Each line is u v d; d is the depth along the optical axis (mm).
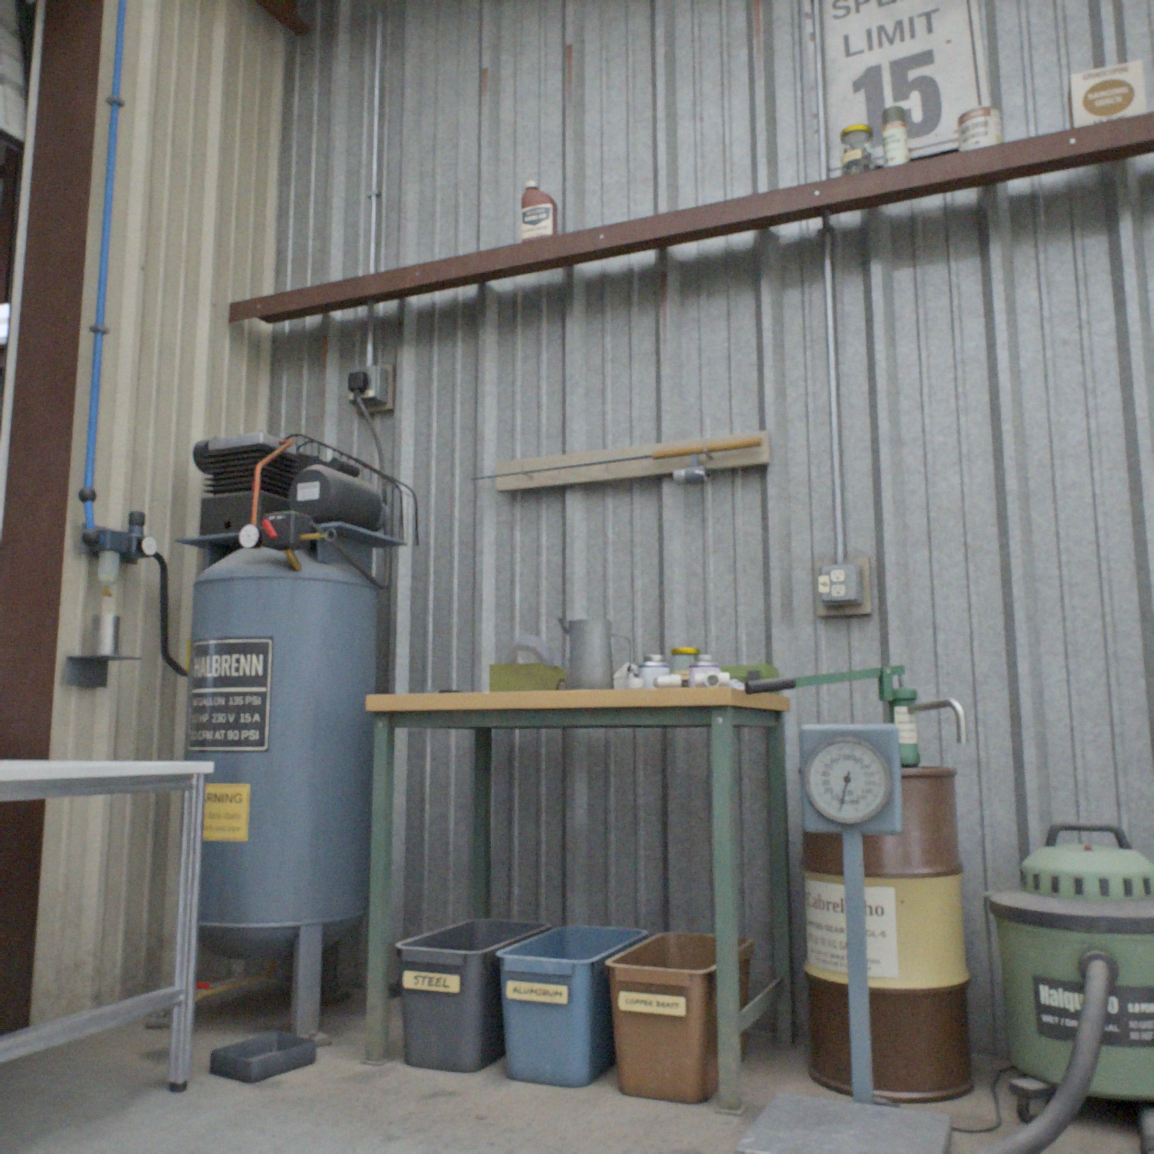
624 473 3090
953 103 2889
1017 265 2797
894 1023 2251
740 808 2884
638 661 3055
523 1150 1974
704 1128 2083
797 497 2943
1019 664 2631
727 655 2959
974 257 2844
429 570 3377
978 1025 2581
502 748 3193
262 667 2781
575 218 3324
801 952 2761
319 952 2733
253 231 3746
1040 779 2584
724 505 3024
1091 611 2611
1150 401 2606
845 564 2781
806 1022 2738
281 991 3237
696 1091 2221
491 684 2632
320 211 3774
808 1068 2415
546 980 2366
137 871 3097
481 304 3411
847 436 2908
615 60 3376
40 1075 2427
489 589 3271
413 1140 2025
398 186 3651
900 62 2965
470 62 3603
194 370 3442
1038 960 2136
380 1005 2518
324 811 2790
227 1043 2680
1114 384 2663
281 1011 2997
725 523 3015
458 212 3529
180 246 3420
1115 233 2694
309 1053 2499
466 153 3556
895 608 2768
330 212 3716
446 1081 2376
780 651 2871
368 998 2531
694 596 3021
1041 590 2662
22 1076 2420
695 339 3131
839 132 3008
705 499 3044
